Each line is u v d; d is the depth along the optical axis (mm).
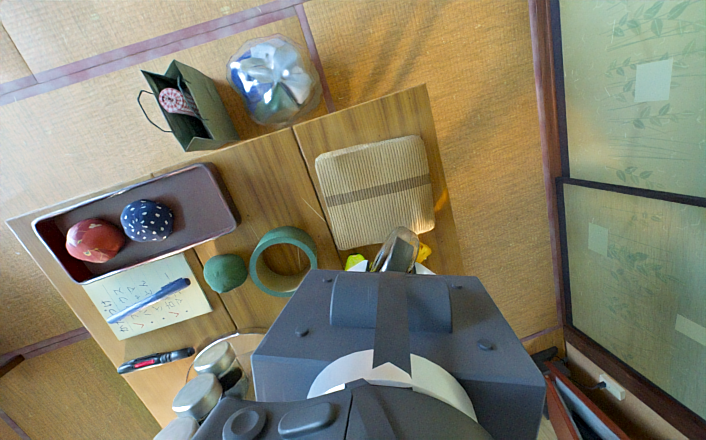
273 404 87
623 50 858
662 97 803
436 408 76
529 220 1282
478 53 1046
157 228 350
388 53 1002
